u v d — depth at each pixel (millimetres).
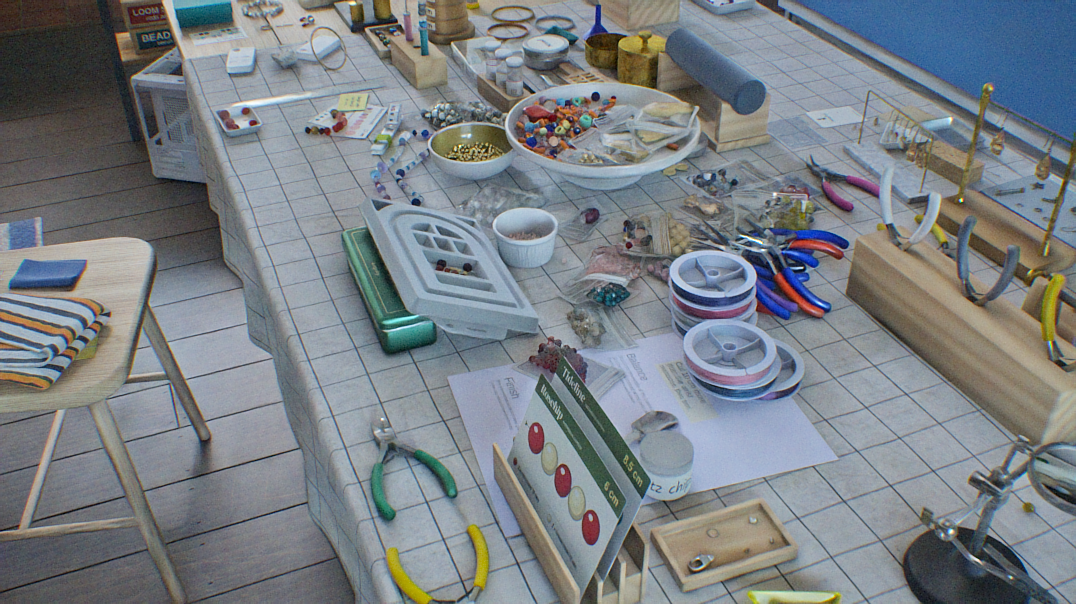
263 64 1624
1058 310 1027
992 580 776
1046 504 864
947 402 968
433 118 1449
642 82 1530
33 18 3911
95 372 1483
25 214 2741
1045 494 672
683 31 1464
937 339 993
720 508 863
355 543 872
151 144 2855
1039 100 1396
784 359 1014
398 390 987
